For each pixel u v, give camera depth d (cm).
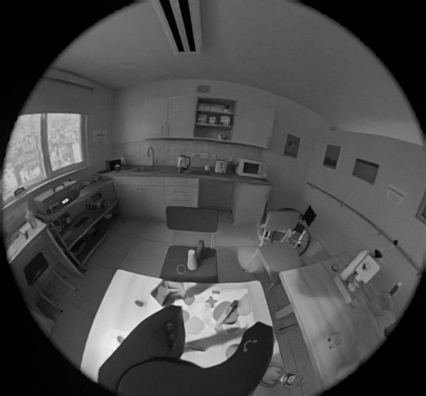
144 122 134.4
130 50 40.6
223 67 98.4
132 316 24.9
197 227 87.4
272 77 100.7
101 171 142.2
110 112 130.1
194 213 83.5
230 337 24.9
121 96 124.5
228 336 25.2
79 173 102.7
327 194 158.1
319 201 184.0
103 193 153.4
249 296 40.2
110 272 90.3
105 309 22.3
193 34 38.5
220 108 157.5
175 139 178.9
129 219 182.2
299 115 162.1
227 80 133.2
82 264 72.6
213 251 96.1
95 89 73.6
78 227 85.0
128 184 151.7
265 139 158.8
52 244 42.6
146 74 98.0
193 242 161.2
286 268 81.8
